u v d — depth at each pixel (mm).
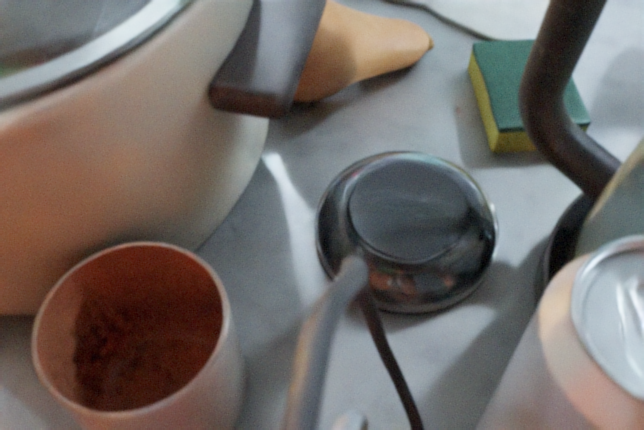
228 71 287
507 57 442
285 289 372
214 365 263
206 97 290
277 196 409
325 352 119
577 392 184
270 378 342
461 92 457
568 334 188
